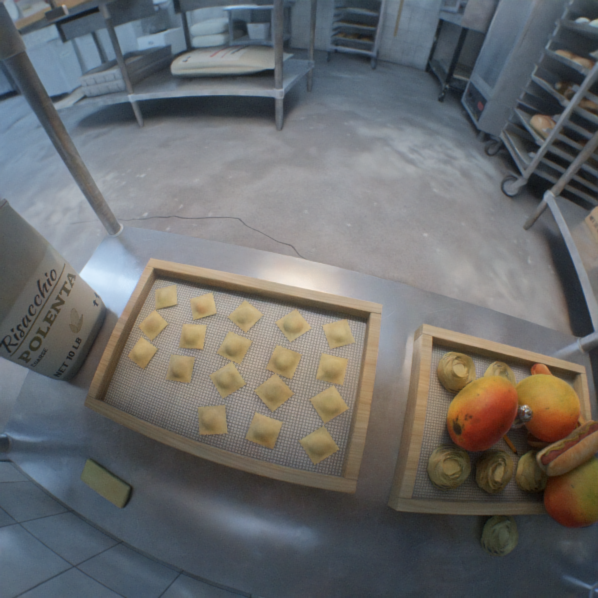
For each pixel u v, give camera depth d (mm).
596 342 468
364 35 2284
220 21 2045
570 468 277
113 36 905
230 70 1213
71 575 235
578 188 1031
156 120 1506
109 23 839
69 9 744
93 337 493
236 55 1160
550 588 263
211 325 518
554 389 349
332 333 504
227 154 1240
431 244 986
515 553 310
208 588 352
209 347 497
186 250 623
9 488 341
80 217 1043
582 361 500
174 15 2150
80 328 447
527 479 344
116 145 1364
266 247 948
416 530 356
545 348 520
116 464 394
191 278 551
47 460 375
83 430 416
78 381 462
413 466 376
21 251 293
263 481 403
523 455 387
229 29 2072
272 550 344
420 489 380
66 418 422
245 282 531
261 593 303
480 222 1075
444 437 422
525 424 385
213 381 464
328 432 429
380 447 432
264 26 2098
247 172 1160
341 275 598
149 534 339
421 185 1168
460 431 360
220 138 1326
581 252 701
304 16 2272
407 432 420
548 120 897
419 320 551
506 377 446
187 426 427
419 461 404
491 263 959
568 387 340
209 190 1098
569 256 1028
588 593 242
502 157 1450
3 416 604
